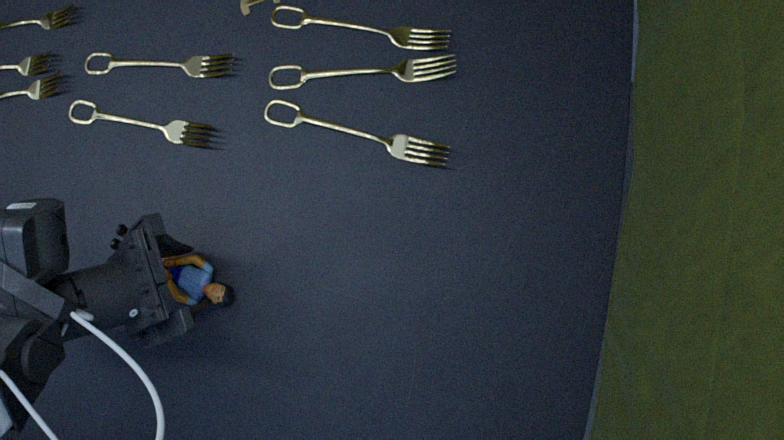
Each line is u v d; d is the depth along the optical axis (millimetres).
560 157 632
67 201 628
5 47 644
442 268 622
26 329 368
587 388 611
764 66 361
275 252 623
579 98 637
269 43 642
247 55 641
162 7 646
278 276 621
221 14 645
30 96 636
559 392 611
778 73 342
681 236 467
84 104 637
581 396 611
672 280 470
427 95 637
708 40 450
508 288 620
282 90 637
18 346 356
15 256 387
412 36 640
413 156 631
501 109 636
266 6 646
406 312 618
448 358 614
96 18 646
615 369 571
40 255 408
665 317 471
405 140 631
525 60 640
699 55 469
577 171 630
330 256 623
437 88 637
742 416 327
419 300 619
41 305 393
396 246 624
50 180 630
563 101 637
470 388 612
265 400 610
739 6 393
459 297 619
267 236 624
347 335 616
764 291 326
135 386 611
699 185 449
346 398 611
